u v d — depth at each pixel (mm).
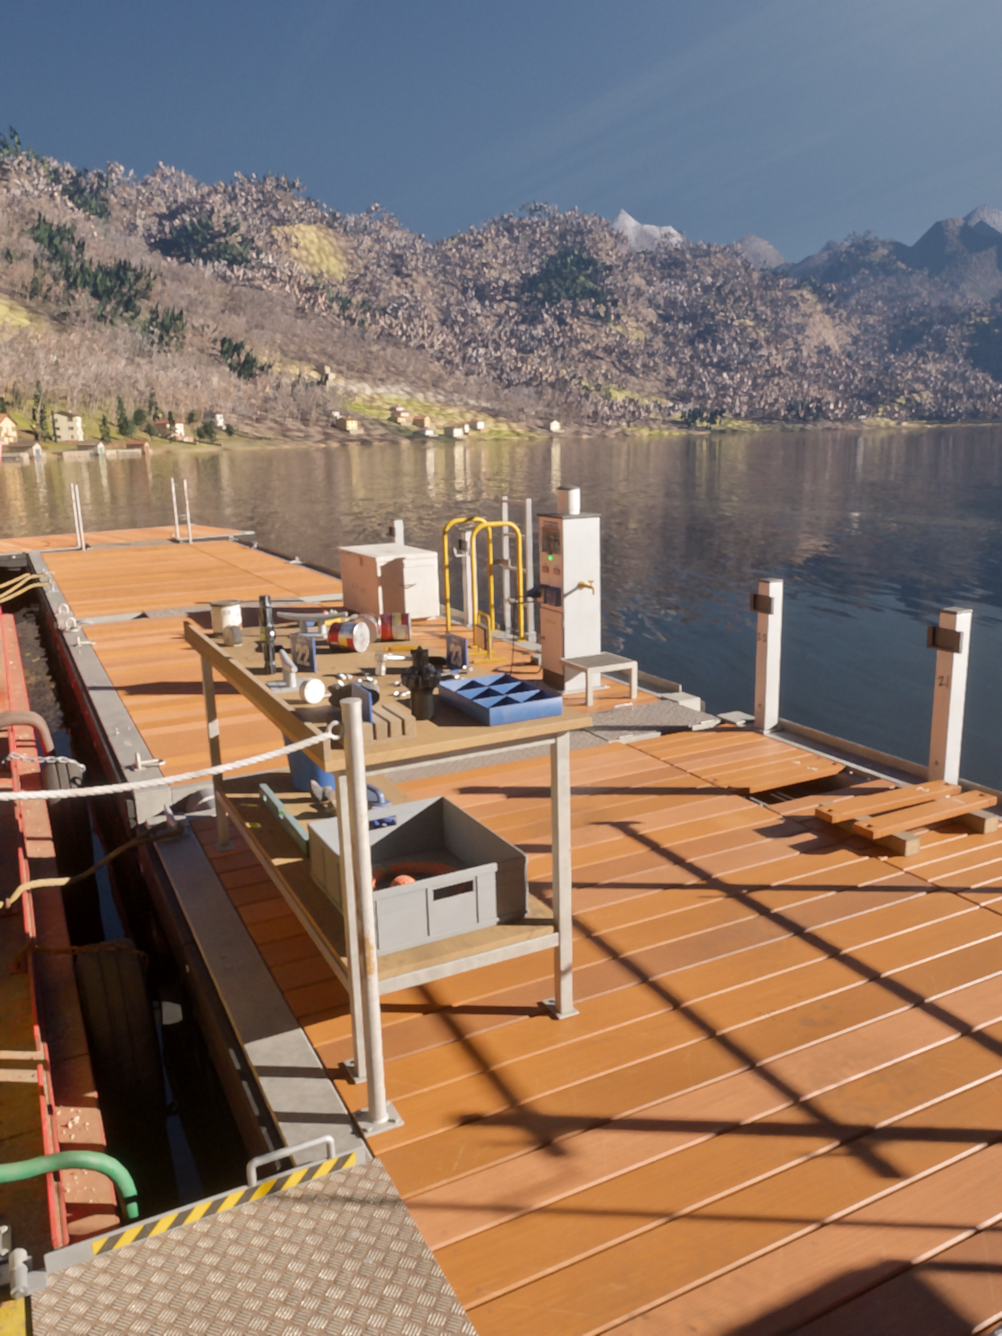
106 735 5313
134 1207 2096
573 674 5842
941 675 3979
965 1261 1799
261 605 2878
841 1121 2169
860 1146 2093
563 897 2518
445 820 2992
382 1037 2523
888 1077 2311
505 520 7582
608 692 5831
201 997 2797
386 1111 2230
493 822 3913
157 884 3495
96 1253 1851
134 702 5911
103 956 2989
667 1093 2278
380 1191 1997
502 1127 2181
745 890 3273
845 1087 2281
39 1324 1715
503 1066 2406
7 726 5320
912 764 4303
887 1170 2024
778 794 4422
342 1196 1987
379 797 3319
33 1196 2019
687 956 2870
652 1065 2380
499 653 6963
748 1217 1913
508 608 7740
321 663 3065
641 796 4147
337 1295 1757
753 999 2646
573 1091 2294
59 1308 1746
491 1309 1727
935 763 4061
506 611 7737
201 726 5364
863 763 4469
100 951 3026
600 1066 2383
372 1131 2167
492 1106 2252
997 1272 1774
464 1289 1769
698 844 3649
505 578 7678
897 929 2991
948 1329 1665
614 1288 1763
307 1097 2298
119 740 5147
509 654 6922
